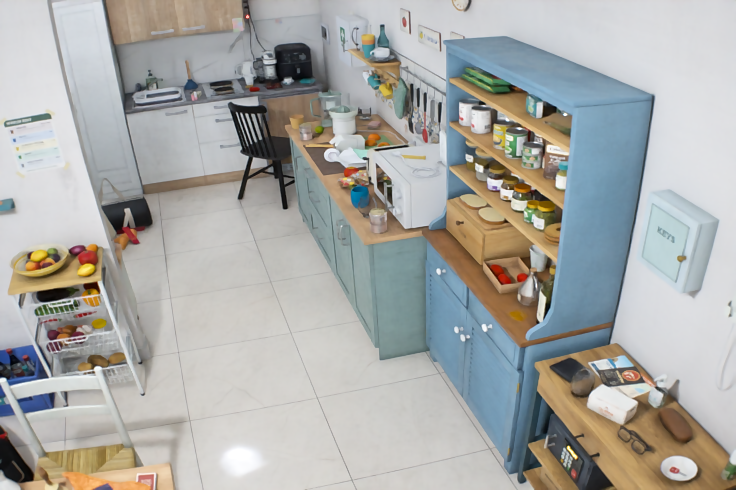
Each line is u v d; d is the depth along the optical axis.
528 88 2.132
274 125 5.590
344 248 3.741
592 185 2.063
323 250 4.370
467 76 2.648
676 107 1.870
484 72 2.582
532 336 2.365
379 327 3.461
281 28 5.682
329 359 3.617
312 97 5.542
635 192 2.127
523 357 2.451
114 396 3.376
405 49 3.924
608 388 2.128
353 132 4.358
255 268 4.488
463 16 3.072
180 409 3.287
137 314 4.049
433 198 3.130
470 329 2.859
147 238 4.926
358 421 3.185
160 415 3.247
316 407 3.283
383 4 4.096
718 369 1.928
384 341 3.524
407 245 3.223
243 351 3.701
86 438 3.093
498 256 2.834
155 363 3.620
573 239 2.164
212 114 5.391
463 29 3.110
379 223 3.153
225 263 4.560
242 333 3.850
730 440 1.909
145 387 3.440
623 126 1.971
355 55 4.248
